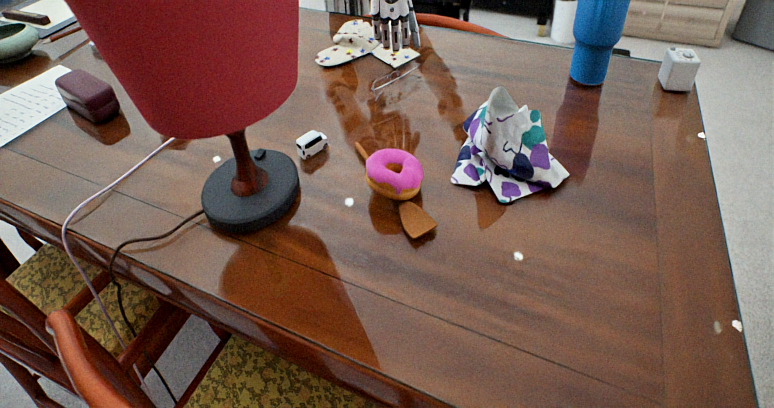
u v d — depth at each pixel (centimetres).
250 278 62.9
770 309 152.3
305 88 99.5
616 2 81.3
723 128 224.4
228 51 48.5
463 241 65.7
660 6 283.3
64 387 98.0
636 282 59.1
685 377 49.9
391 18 84.3
